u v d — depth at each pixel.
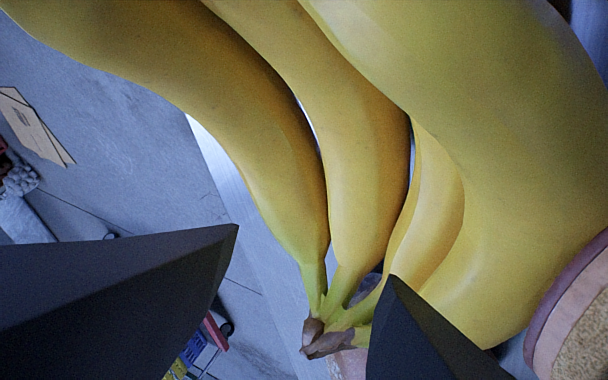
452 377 0.072
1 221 4.151
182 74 0.168
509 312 0.182
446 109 0.115
